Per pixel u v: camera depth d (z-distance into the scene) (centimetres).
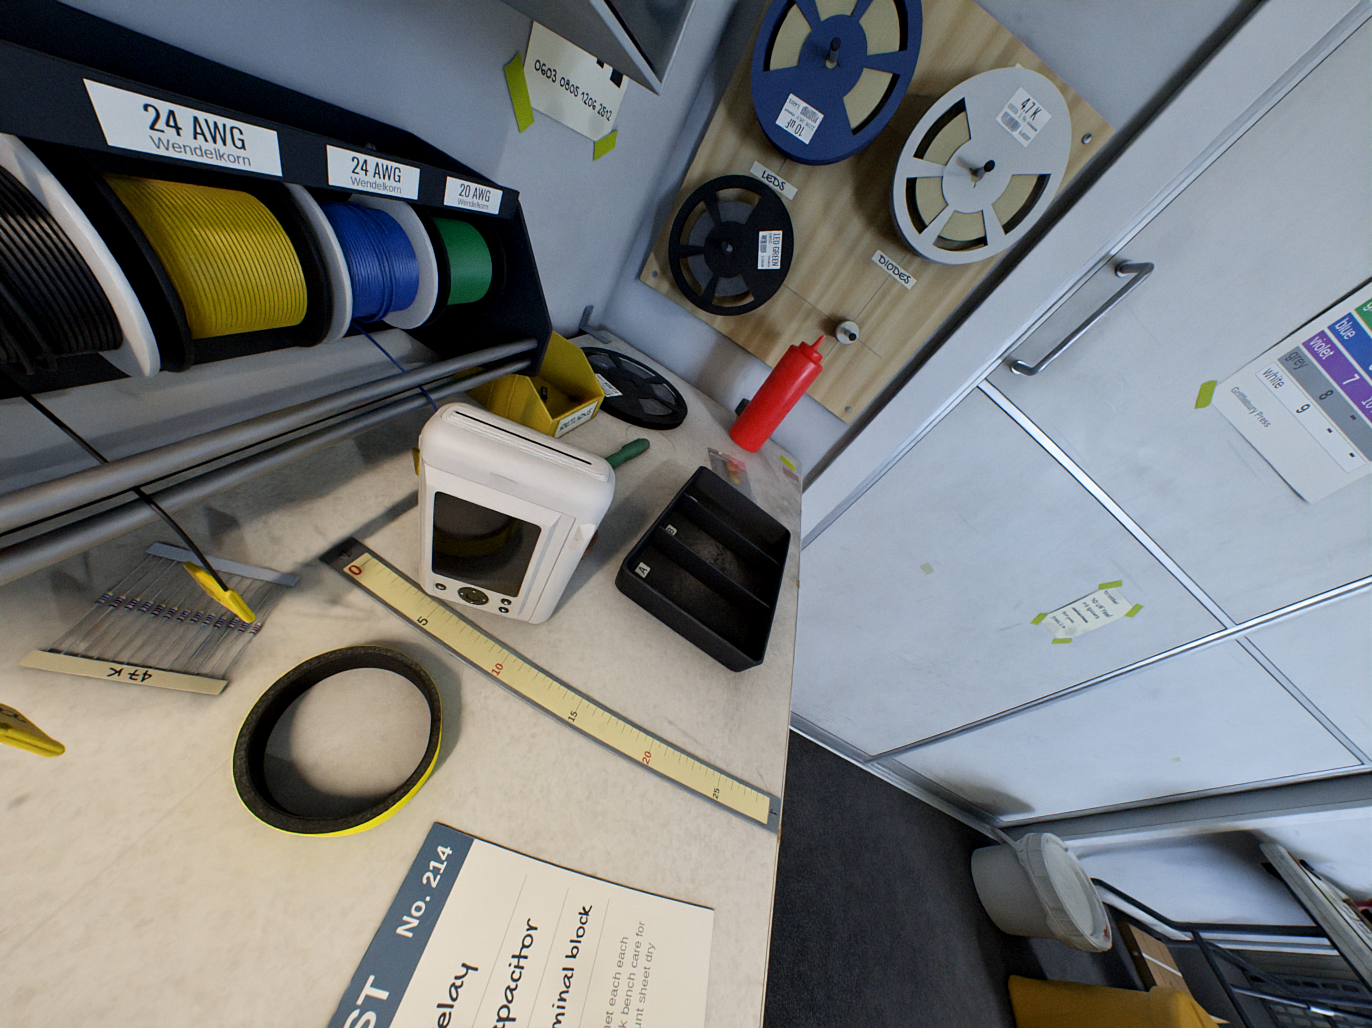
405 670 16.1
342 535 19.6
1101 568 61.2
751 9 35.7
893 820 111.8
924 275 44.7
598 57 14.7
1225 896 107.4
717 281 49.8
